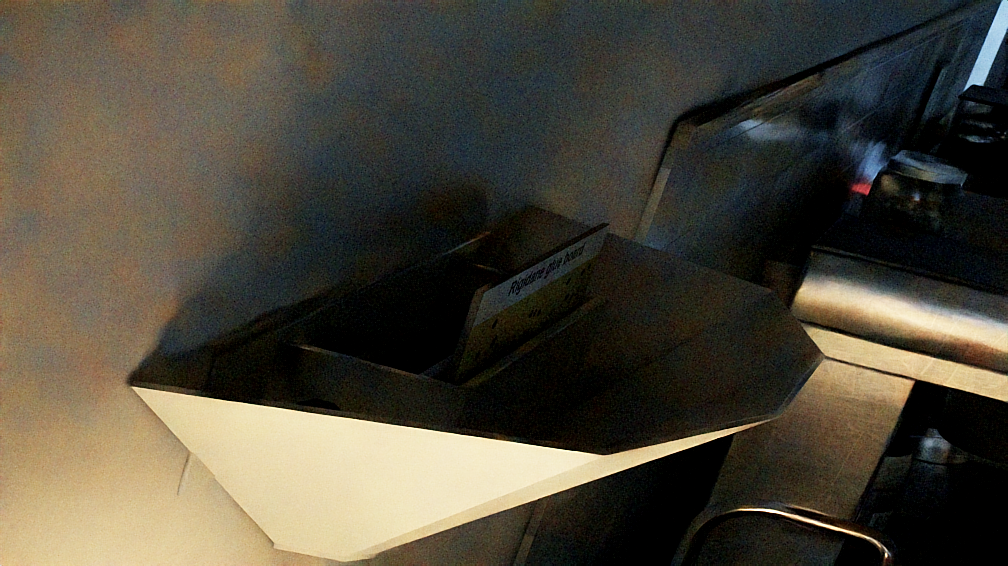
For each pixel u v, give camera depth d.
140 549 0.745
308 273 0.792
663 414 0.903
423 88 0.829
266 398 0.791
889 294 1.904
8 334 0.567
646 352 0.979
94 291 0.610
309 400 0.782
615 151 1.244
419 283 0.939
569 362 0.933
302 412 0.673
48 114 0.534
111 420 0.666
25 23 0.502
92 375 0.635
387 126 0.806
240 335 0.748
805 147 2.090
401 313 0.932
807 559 2.012
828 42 1.982
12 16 0.495
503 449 0.693
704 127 1.419
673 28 1.251
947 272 1.893
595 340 0.994
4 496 0.611
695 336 0.980
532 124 1.023
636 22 1.147
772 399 0.812
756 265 2.128
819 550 2.005
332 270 0.818
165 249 0.647
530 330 0.868
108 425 0.665
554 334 0.872
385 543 0.885
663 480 2.169
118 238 0.610
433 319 0.985
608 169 1.248
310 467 0.750
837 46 2.062
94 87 0.553
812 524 1.742
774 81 1.751
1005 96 2.875
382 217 0.852
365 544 0.871
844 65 2.055
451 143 0.901
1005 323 1.878
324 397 0.783
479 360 0.801
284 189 0.726
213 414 0.688
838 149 2.416
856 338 1.927
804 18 1.759
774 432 1.982
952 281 1.887
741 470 2.006
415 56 0.802
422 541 1.201
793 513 1.746
